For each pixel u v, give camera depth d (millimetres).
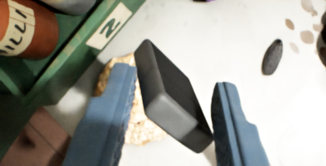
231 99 129
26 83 295
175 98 125
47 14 286
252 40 309
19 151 1140
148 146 341
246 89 320
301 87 316
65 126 341
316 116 322
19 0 243
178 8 306
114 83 118
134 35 315
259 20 304
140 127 315
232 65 315
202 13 306
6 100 820
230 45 311
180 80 153
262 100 322
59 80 290
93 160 83
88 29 259
